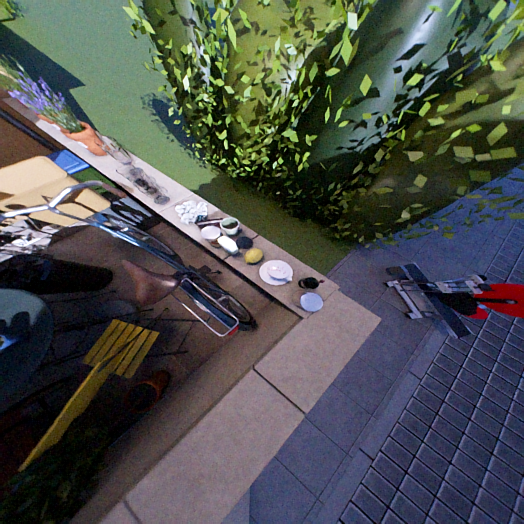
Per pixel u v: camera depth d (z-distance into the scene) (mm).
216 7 829
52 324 674
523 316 846
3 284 907
